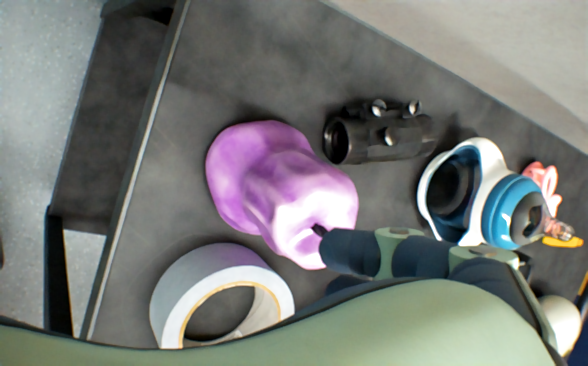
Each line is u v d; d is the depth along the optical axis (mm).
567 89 544
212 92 325
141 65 856
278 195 259
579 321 585
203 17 307
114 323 337
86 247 1116
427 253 89
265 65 340
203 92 322
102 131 855
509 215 370
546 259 638
